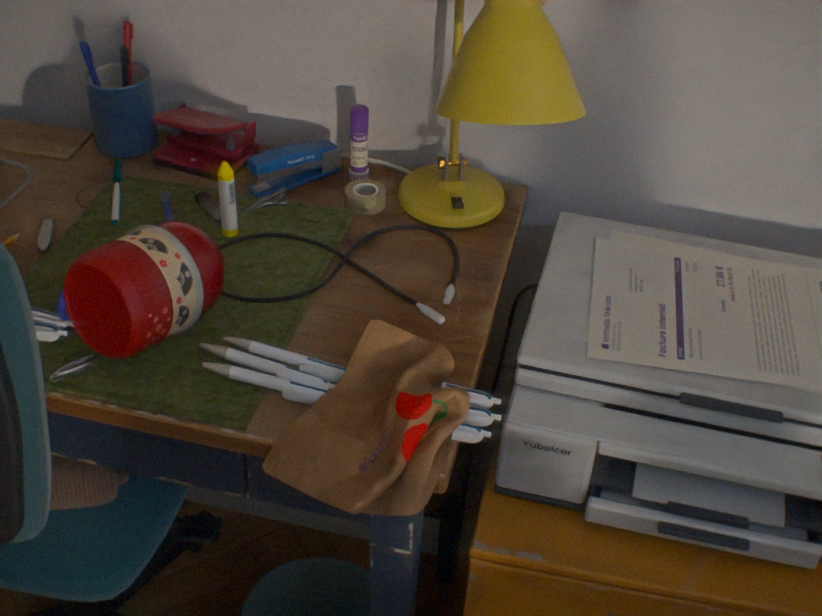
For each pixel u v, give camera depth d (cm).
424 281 113.8
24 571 111.9
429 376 94.7
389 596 107.9
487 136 129.6
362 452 91.8
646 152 125.8
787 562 100.2
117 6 130.8
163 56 133.6
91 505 115.3
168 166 130.4
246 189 127.1
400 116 130.9
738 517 100.1
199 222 120.4
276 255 115.8
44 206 123.0
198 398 97.6
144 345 96.6
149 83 129.1
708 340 106.2
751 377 101.9
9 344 85.6
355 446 92.3
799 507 102.0
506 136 129.0
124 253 95.6
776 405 99.2
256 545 177.4
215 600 168.2
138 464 105.1
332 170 129.9
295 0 124.8
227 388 98.9
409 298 110.2
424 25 122.9
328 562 143.6
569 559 102.4
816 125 118.4
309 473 90.3
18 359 86.4
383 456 90.5
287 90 132.4
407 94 128.8
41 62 138.5
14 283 83.6
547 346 105.0
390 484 88.5
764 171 123.5
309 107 133.1
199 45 131.5
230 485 103.5
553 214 134.0
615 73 120.8
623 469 105.5
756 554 100.7
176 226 101.5
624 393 103.0
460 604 169.4
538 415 102.9
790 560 100.0
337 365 101.2
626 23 116.9
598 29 118.1
